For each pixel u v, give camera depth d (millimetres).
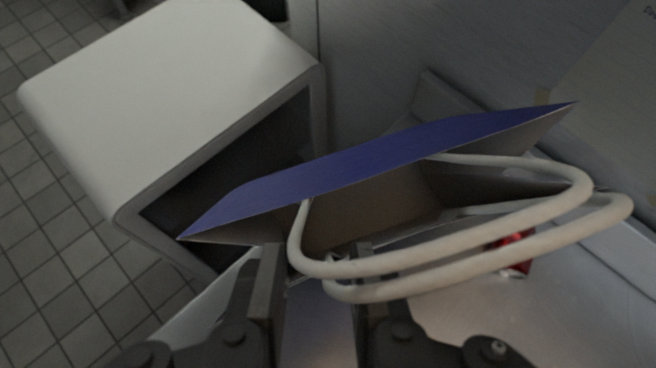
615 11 372
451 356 84
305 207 171
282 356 522
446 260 579
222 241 188
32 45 1959
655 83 383
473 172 241
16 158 1669
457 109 597
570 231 82
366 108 861
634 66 387
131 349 79
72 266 1462
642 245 501
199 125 691
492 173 208
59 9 2073
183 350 85
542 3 419
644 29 360
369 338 90
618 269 563
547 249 81
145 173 648
